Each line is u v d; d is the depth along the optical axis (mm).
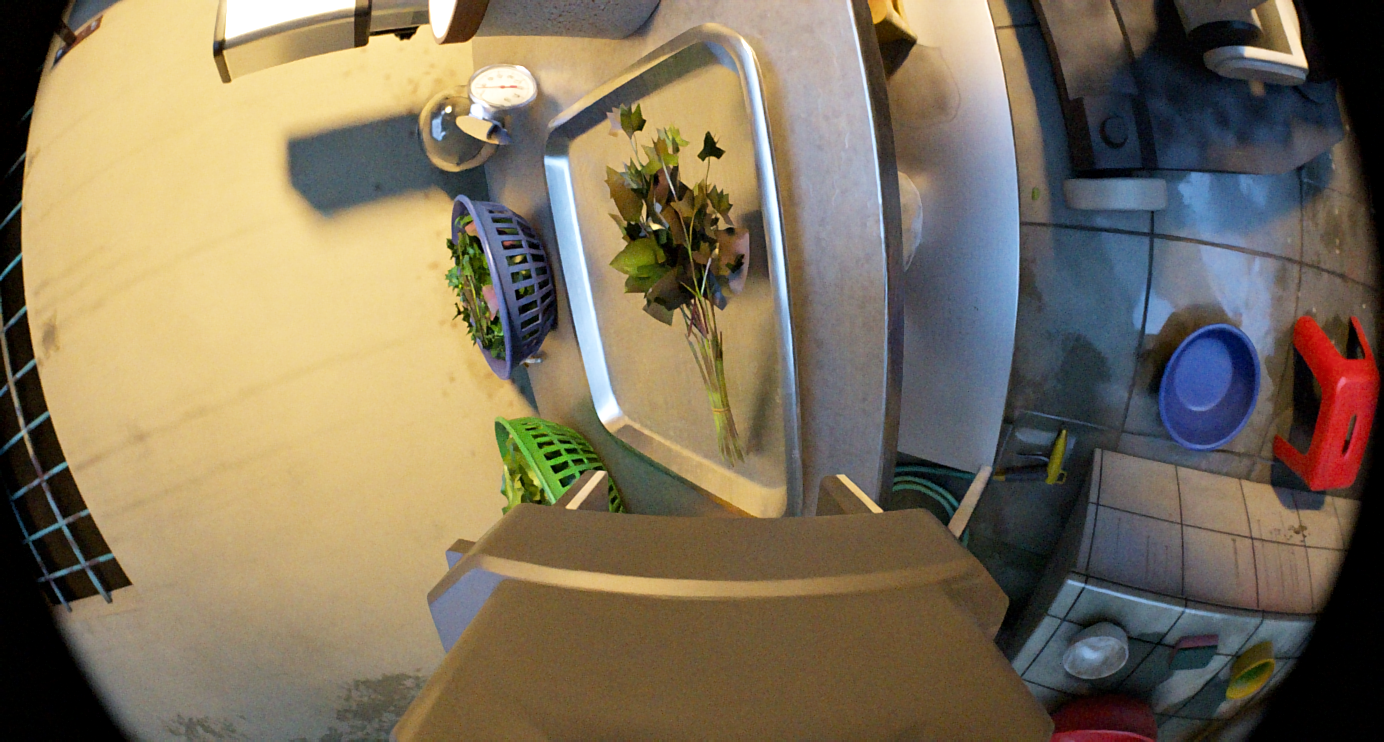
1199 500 334
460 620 63
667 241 227
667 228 220
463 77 557
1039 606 551
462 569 63
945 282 653
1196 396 400
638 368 382
